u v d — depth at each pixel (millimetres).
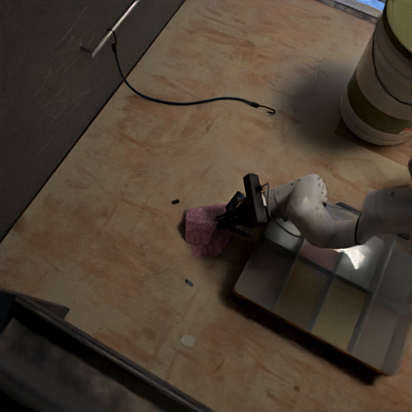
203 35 1301
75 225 1049
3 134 848
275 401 904
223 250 1033
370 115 1063
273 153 1143
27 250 1021
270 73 1249
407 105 958
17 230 1040
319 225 804
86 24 930
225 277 1006
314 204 787
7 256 1013
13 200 996
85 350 677
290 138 1163
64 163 1115
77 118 1089
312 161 1136
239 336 954
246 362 933
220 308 978
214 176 1111
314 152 1147
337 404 905
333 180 1115
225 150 1143
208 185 1100
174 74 1239
